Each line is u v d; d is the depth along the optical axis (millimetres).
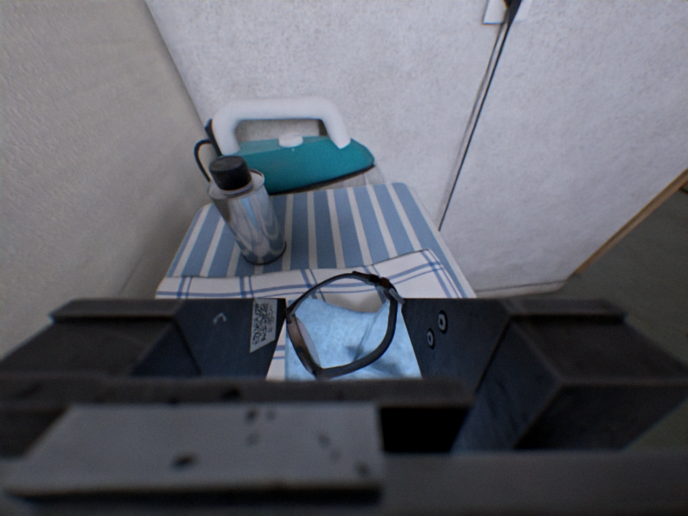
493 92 532
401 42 451
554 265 1092
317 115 392
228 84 471
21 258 199
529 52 484
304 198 402
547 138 626
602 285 1272
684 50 510
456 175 681
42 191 218
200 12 396
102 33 297
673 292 1225
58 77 242
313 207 384
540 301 53
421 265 291
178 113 434
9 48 206
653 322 1126
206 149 520
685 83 560
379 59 467
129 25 342
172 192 395
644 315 1150
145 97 358
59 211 230
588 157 683
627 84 548
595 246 1014
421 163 642
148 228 336
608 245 1136
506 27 430
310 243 329
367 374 191
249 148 415
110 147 291
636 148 677
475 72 500
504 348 52
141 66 356
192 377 55
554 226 890
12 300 190
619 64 517
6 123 198
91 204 261
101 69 290
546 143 637
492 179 704
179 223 404
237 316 77
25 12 220
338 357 221
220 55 438
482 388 61
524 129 602
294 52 446
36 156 216
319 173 439
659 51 506
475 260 998
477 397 63
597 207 839
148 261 330
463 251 945
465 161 651
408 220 352
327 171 443
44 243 215
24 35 217
